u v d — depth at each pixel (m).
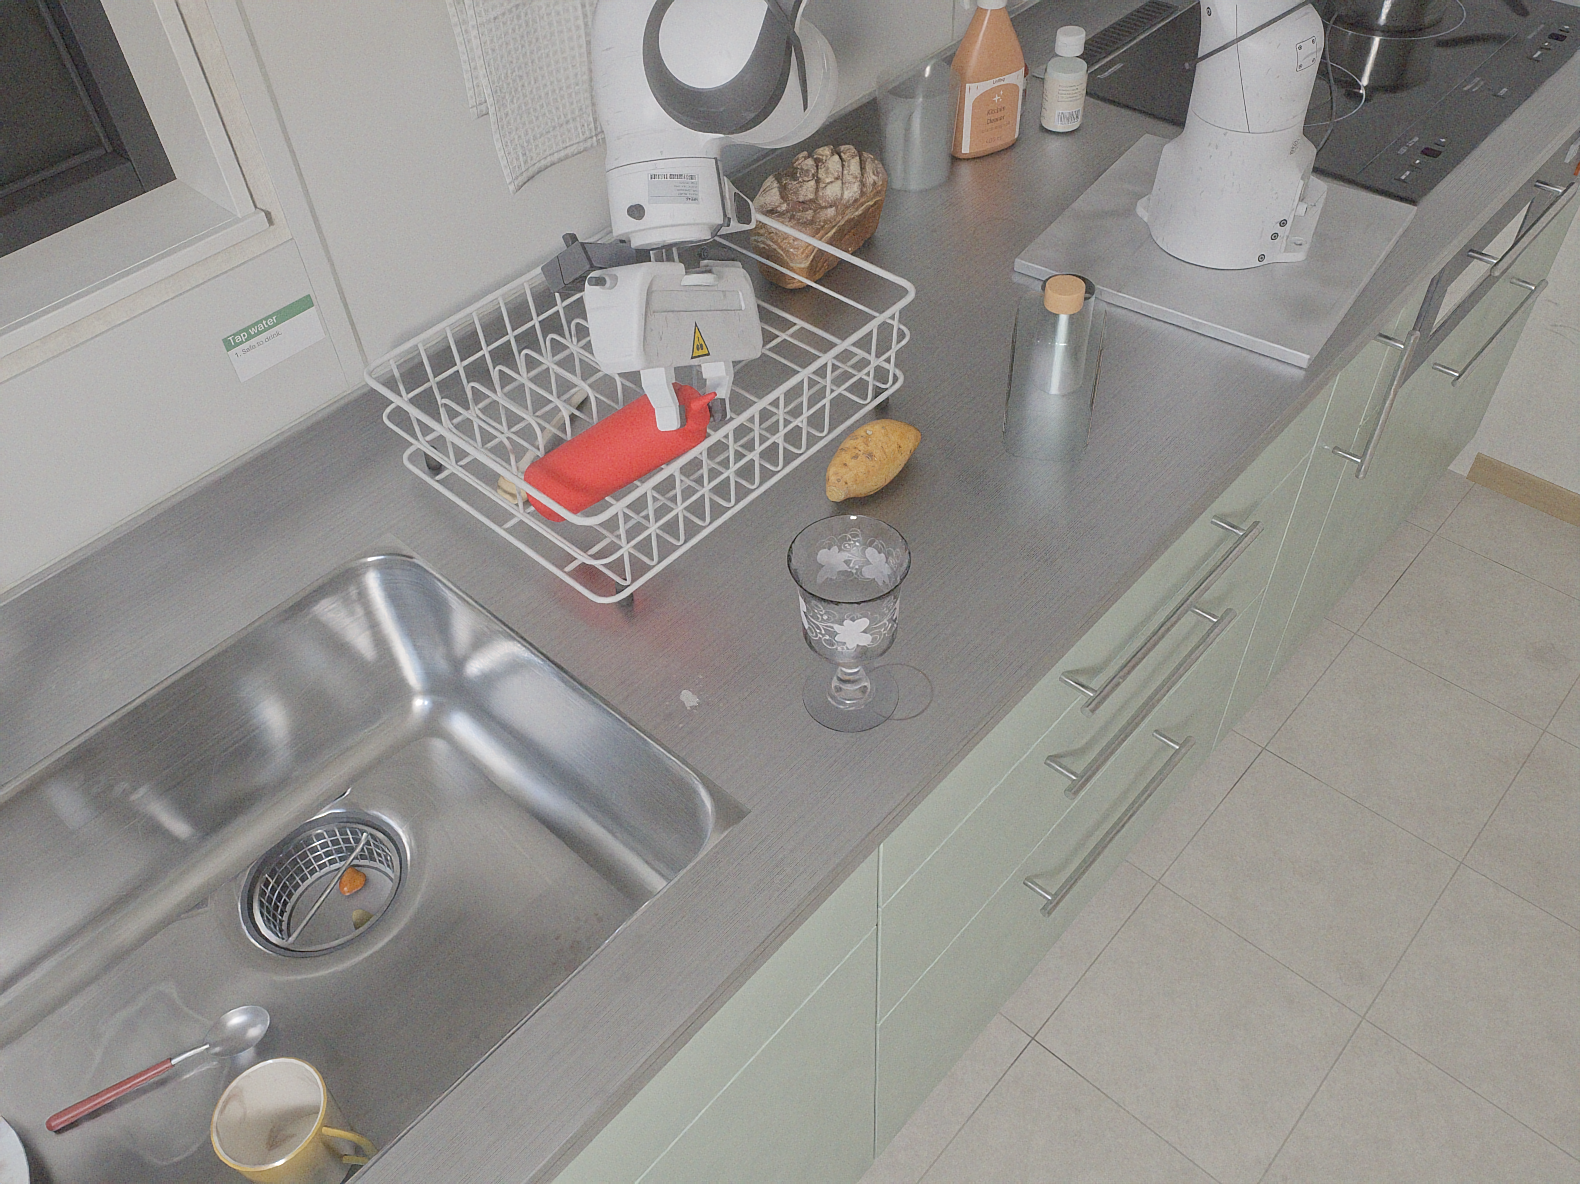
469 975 1.035
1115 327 1.278
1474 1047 1.621
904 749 0.938
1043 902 1.479
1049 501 1.111
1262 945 1.728
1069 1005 1.682
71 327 0.966
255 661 1.066
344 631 1.123
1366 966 1.701
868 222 1.375
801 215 1.286
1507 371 2.171
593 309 0.902
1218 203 1.277
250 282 1.053
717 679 0.990
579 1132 0.763
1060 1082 1.614
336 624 1.113
